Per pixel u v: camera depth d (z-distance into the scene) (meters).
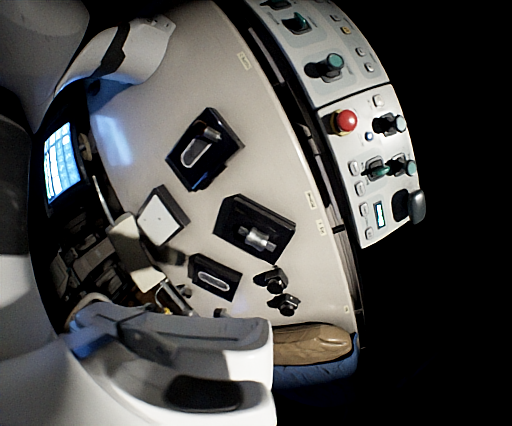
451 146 0.630
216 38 0.205
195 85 0.246
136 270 0.371
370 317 1.380
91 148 0.381
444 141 0.653
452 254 0.888
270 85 0.231
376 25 0.486
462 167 0.620
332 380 0.414
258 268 0.363
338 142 0.226
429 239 0.943
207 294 0.450
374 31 0.529
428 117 0.653
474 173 0.510
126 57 0.165
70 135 0.292
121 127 0.311
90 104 0.307
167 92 0.260
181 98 0.260
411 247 1.015
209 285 0.381
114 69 0.165
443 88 0.439
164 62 0.236
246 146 0.270
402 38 0.428
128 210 0.406
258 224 0.284
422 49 0.331
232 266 0.379
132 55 0.173
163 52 0.222
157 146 0.308
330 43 0.174
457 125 0.508
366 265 1.170
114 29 0.078
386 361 1.773
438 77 0.412
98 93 0.287
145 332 0.083
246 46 0.208
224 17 0.186
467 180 0.616
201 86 0.245
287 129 0.247
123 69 0.186
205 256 0.383
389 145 0.213
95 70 0.125
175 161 0.276
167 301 2.122
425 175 0.807
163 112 0.277
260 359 0.084
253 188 0.295
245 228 0.279
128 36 0.129
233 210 0.285
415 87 0.608
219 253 0.373
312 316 0.390
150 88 0.262
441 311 0.861
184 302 1.982
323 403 0.700
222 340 0.110
